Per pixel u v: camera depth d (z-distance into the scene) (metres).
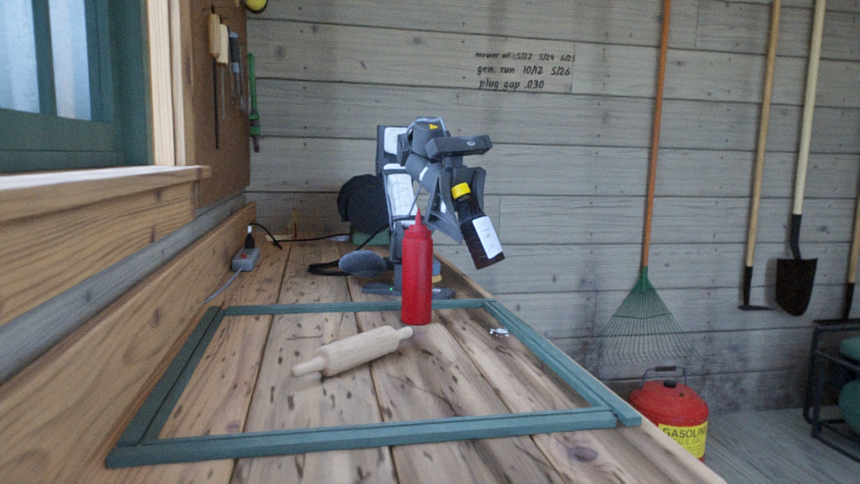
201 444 0.571
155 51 1.034
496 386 0.766
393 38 2.198
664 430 2.222
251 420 0.649
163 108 1.051
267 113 2.145
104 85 0.959
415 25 2.208
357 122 2.218
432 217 1.031
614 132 2.444
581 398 0.730
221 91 1.354
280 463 0.561
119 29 0.986
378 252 1.798
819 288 2.786
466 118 2.304
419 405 0.700
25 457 0.434
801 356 2.826
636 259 2.557
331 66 2.167
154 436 0.592
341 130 2.210
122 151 1.016
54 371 0.483
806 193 2.689
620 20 2.375
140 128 1.016
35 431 0.450
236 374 0.782
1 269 0.448
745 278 2.639
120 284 0.771
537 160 2.392
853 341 2.396
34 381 0.450
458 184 1.029
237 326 0.998
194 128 1.178
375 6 2.167
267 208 2.196
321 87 2.171
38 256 0.508
